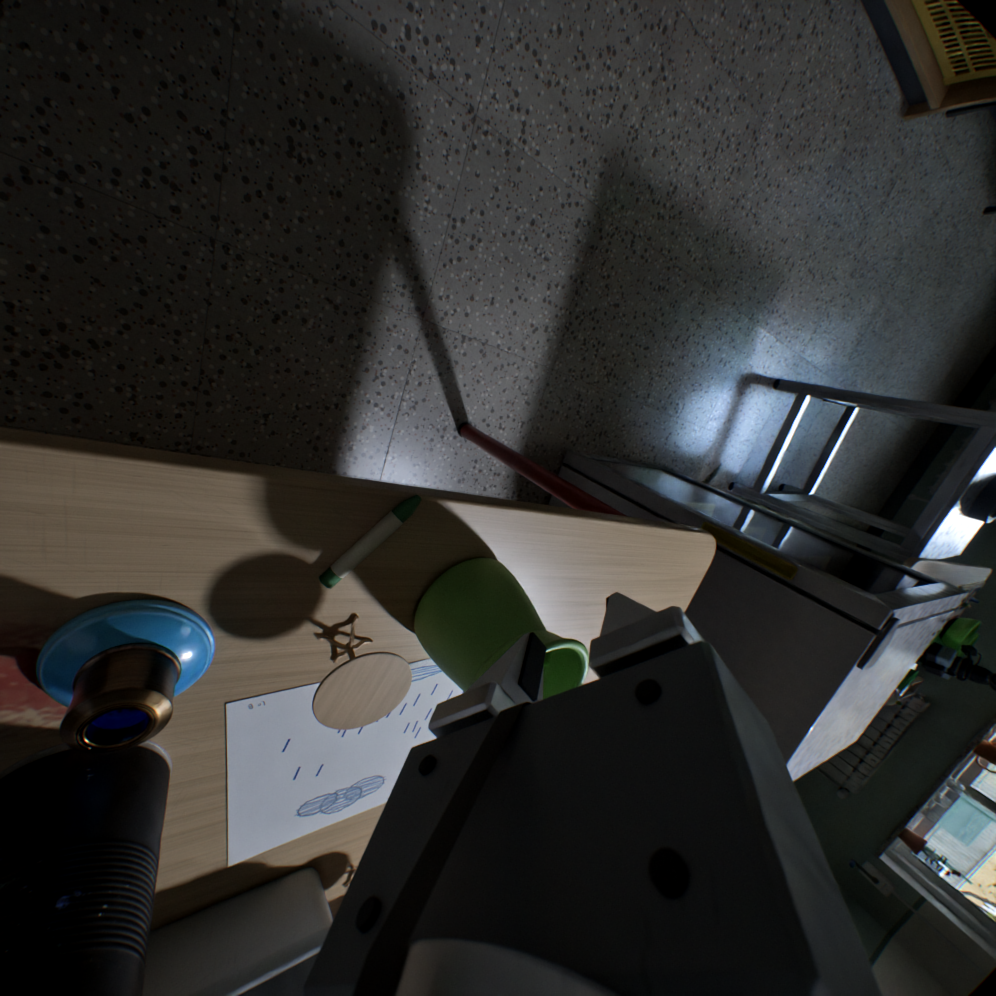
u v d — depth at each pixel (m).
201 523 0.278
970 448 1.311
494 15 0.821
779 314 1.593
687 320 1.381
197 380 0.830
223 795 0.380
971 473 1.308
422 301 0.967
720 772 0.076
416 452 1.117
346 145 0.792
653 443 1.552
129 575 0.271
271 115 0.731
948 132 1.617
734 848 0.066
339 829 0.478
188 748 0.343
